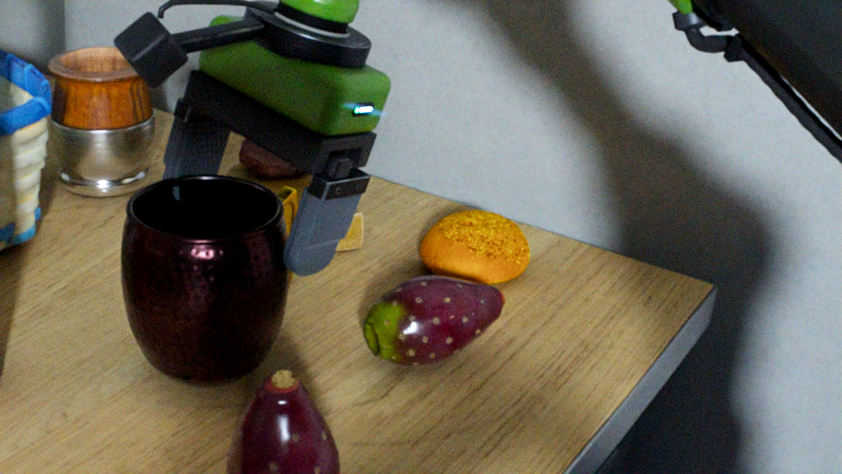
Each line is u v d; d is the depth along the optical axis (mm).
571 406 639
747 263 830
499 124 901
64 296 700
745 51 364
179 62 521
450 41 898
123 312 689
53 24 1110
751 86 782
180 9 1034
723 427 888
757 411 867
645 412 922
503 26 869
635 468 946
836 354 816
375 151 973
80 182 831
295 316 705
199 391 620
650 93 825
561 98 864
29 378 613
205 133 630
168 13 1044
